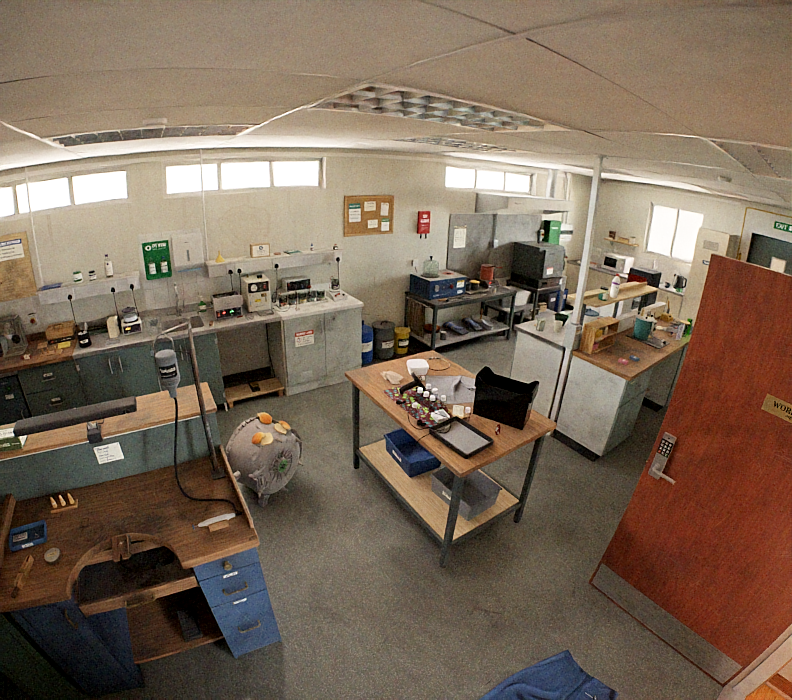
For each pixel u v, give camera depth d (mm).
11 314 2934
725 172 2111
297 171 4115
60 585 1054
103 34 543
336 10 582
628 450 3326
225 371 4339
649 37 524
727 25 382
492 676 1615
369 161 4392
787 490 1114
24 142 1493
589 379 3138
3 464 1297
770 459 1185
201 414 1591
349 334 4335
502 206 5003
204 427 1617
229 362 4331
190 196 3555
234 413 3845
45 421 1099
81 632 1136
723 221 4872
